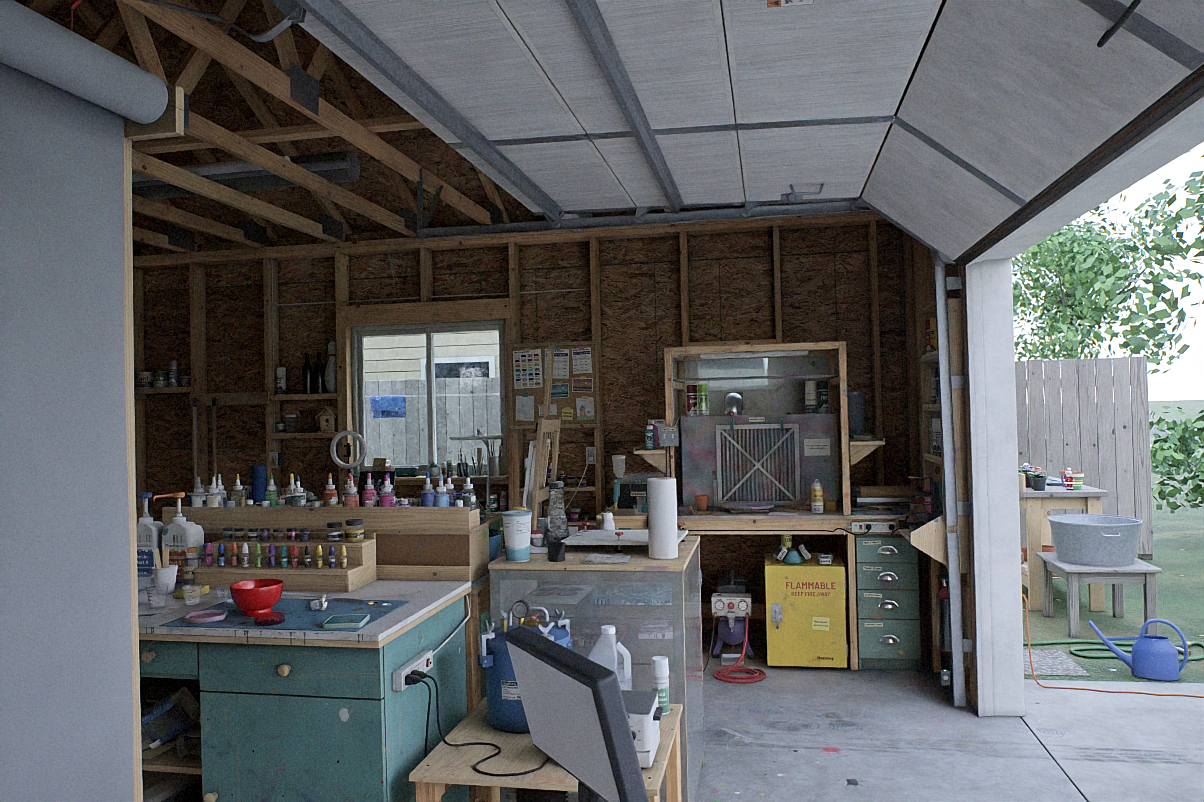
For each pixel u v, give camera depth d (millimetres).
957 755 3569
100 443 1190
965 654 4181
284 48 3359
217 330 6573
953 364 4157
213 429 6329
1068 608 5311
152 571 3112
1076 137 2268
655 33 2293
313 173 4752
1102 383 7756
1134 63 1826
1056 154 2427
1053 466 7823
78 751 1132
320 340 6414
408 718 2525
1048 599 5778
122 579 1220
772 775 3431
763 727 3948
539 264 6111
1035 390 7860
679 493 5698
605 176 3732
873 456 5676
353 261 6374
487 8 2138
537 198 3966
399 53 2406
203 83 5262
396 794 2429
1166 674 4405
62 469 1123
